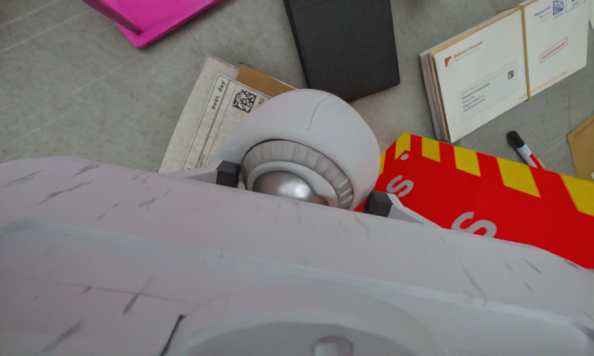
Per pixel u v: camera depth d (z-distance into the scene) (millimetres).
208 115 218
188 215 81
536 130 425
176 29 242
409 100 339
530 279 87
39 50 219
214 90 214
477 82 328
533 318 75
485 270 86
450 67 310
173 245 69
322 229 89
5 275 55
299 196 126
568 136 450
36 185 79
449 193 242
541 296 81
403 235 95
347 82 291
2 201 71
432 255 88
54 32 219
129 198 82
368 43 286
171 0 222
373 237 90
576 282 90
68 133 239
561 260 101
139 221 74
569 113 437
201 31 249
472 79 324
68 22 219
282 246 77
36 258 60
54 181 82
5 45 213
